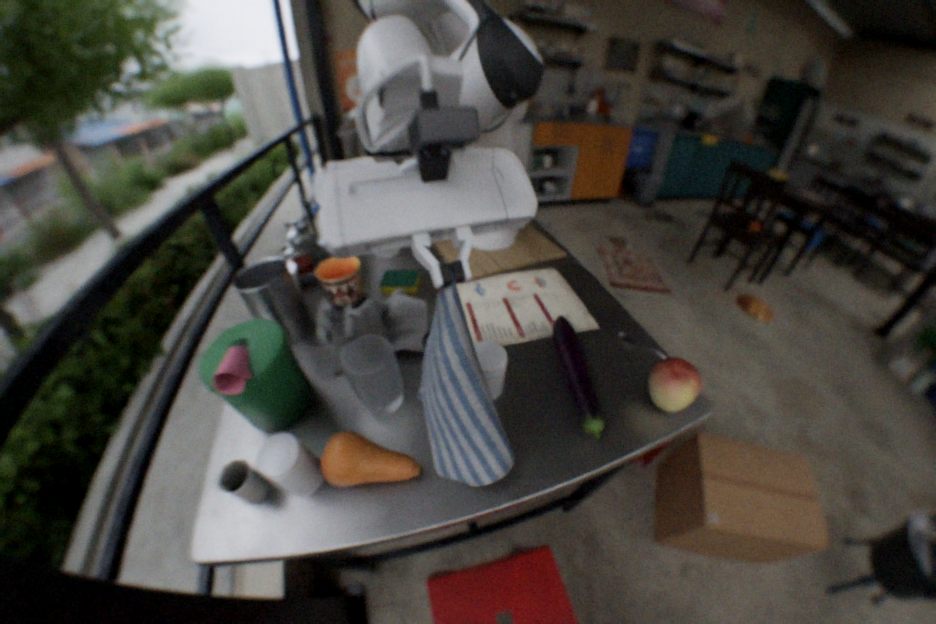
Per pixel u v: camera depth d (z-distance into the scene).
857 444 0.911
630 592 0.694
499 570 0.471
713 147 2.836
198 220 2.145
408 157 0.282
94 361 0.930
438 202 0.247
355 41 1.955
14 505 0.481
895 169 2.584
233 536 0.271
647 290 1.857
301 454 0.297
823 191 3.568
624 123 2.436
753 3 2.211
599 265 2.091
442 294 0.261
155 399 1.170
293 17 1.696
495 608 0.420
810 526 0.526
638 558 0.768
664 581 0.702
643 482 0.962
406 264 0.717
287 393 0.367
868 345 1.399
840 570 0.571
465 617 0.409
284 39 1.713
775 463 0.686
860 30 2.283
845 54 2.698
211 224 0.725
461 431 0.309
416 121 0.172
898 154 2.477
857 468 0.828
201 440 1.046
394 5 0.310
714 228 2.748
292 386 0.375
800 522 0.542
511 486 0.339
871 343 1.411
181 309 1.668
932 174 2.071
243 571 0.708
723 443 0.763
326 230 0.219
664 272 2.042
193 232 1.910
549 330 0.545
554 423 0.405
